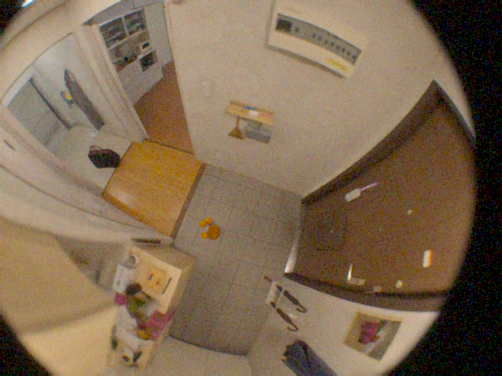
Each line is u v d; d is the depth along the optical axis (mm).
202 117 1306
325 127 886
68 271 190
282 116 986
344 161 1054
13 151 249
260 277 1481
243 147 1493
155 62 2679
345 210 1019
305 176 1506
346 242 855
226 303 1345
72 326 66
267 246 1641
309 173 1431
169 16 520
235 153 1639
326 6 244
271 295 1365
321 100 731
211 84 948
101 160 1864
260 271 1513
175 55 790
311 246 1360
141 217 1766
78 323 82
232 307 1320
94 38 691
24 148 491
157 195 1898
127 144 2257
